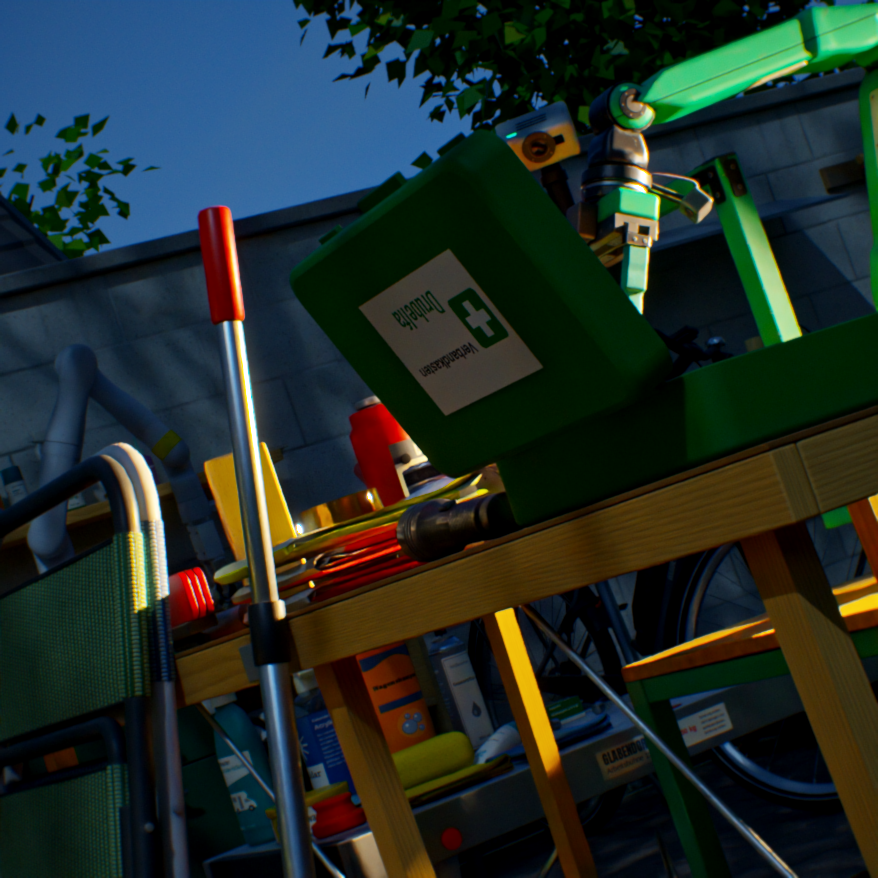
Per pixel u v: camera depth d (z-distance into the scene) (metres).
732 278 7.099
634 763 2.845
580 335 1.255
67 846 2.042
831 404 1.294
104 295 6.161
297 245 6.451
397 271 1.352
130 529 1.924
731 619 6.834
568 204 2.884
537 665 6.511
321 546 1.840
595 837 5.911
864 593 2.382
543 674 6.513
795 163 7.302
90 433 6.062
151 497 1.958
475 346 1.342
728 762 5.160
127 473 1.972
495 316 1.304
